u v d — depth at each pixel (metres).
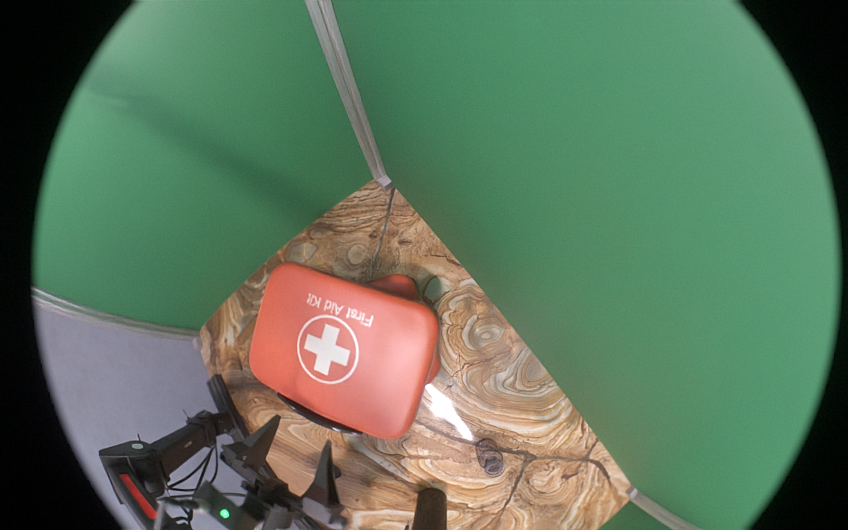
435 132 0.249
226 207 0.356
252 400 0.456
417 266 0.544
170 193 0.230
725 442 0.064
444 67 0.156
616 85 0.069
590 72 0.075
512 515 0.360
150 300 0.296
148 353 0.442
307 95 0.307
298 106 0.313
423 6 0.110
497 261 0.348
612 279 0.158
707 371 0.089
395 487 0.398
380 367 0.256
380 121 0.366
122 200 0.141
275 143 0.341
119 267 0.184
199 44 0.103
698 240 0.075
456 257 0.536
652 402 0.169
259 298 0.534
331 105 0.357
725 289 0.065
